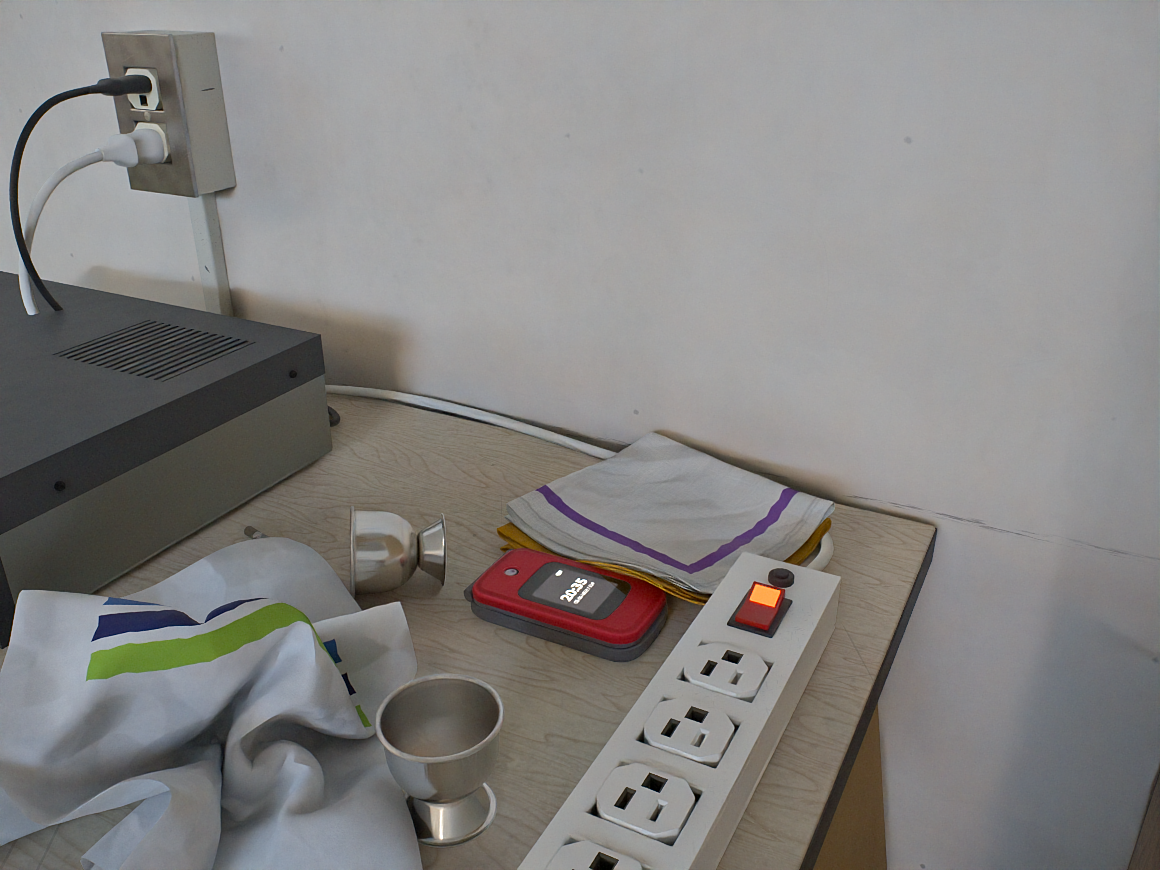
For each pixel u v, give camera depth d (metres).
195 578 0.515
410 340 0.771
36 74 0.854
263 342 0.643
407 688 0.402
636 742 0.394
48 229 0.926
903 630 0.548
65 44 0.823
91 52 0.813
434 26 0.657
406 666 0.452
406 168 0.711
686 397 0.676
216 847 0.365
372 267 0.761
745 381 0.651
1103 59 0.491
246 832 0.385
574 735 0.446
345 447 0.712
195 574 0.516
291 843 0.366
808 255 0.599
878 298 0.589
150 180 0.774
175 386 0.577
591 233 0.662
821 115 0.564
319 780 0.395
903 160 0.553
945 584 0.639
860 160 0.564
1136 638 0.594
